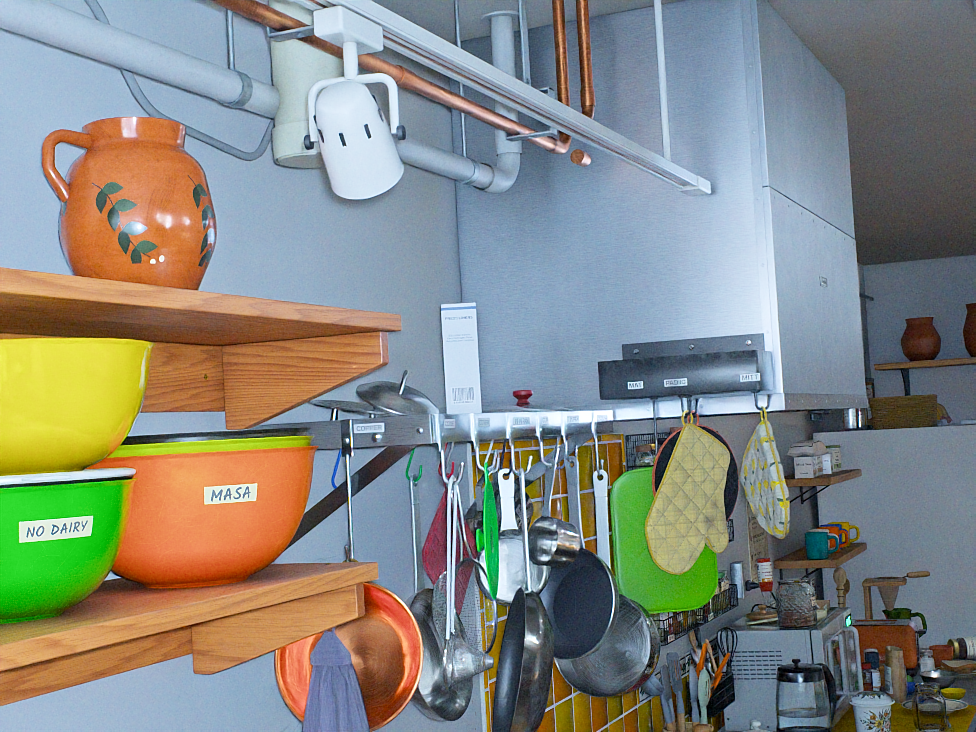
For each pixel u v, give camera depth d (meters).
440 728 2.538
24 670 1.568
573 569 2.399
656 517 2.393
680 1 2.576
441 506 2.385
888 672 4.476
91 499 1.318
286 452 1.570
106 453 1.396
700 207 2.552
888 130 3.879
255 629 1.809
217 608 1.454
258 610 1.808
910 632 4.836
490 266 2.720
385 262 2.471
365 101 1.316
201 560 1.540
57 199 1.704
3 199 1.619
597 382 2.626
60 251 1.702
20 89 1.658
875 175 4.602
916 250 6.823
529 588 2.128
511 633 2.255
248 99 1.782
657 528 2.392
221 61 2.047
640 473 2.544
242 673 1.987
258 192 2.113
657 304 2.582
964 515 5.447
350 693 1.790
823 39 2.904
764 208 2.504
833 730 4.088
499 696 2.242
